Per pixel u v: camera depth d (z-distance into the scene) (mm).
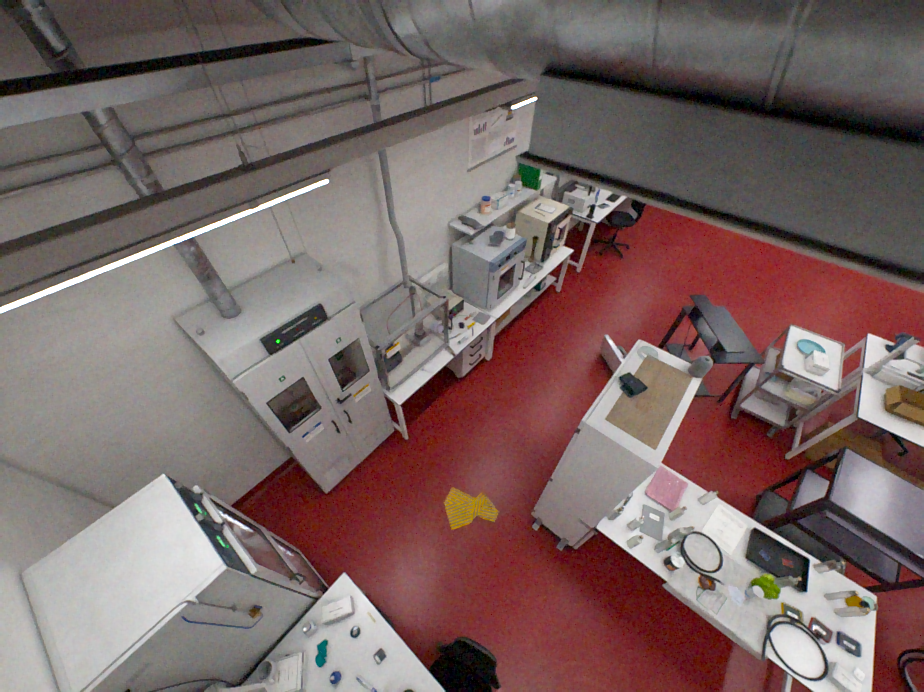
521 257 3889
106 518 1503
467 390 4196
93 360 1869
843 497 2380
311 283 2275
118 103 1087
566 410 4030
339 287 2251
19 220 1439
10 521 1535
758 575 2342
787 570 2360
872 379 3227
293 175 1001
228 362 1908
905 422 2937
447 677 2214
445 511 3302
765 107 404
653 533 2493
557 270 5754
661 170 502
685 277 5666
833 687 1991
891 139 360
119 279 1783
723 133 437
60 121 1393
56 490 1980
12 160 1352
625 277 5651
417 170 2933
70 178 1460
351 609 2142
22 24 1093
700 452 3712
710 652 2662
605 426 1869
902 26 300
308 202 2345
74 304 1698
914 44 303
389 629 2139
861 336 4844
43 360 1713
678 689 2528
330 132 2226
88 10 1315
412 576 2962
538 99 553
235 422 2789
